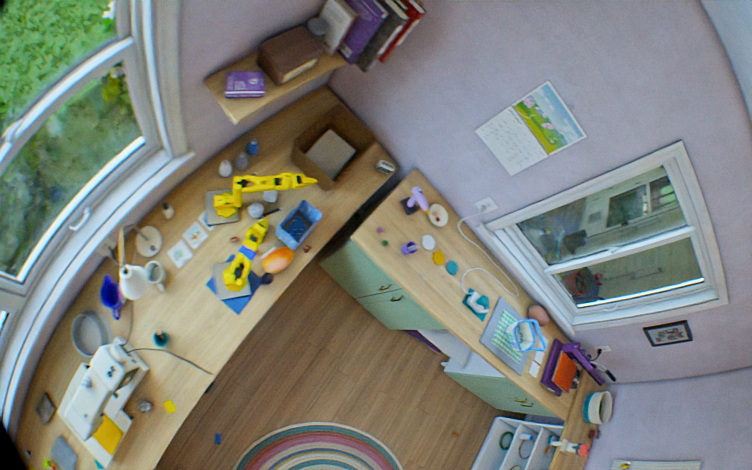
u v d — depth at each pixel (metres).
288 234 1.131
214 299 0.949
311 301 1.889
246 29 0.652
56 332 0.346
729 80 0.730
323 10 0.870
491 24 1.043
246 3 0.558
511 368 1.718
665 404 1.853
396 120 1.572
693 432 1.470
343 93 1.604
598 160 1.215
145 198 0.752
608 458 1.825
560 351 2.016
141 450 0.466
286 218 1.197
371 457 1.716
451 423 2.234
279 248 1.175
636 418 1.954
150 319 0.728
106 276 0.569
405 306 1.643
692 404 1.661
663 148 1.024
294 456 1.397
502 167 1.473
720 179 0.964
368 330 2.090
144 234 0.784
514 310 1.879
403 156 1.724
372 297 1.800
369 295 1.816
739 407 1.305
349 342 1.966
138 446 0.465
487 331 1.681
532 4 0.926
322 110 1.548
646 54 0.852
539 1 0.907
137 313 0.692
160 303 0.780
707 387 1.661
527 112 1.225
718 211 1.045
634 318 1.710
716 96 0.795
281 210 1.261
